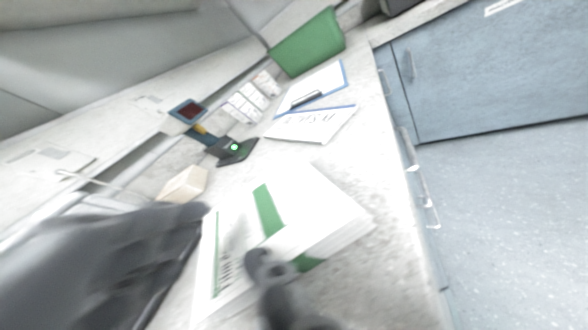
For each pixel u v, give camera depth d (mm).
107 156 388
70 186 337
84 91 414
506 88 666
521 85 648
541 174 717
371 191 157
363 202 153
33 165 307
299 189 158
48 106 364
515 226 649
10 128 322
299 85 612
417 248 110
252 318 132
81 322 54
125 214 59
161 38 603
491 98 711
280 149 322
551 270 540
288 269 79
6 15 325
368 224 124
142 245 73
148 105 476
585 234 556
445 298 342
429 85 705
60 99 380
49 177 316
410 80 699
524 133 862
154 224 66
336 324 51
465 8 489
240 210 182
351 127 250
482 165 856
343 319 104
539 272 549
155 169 472
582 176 652
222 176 376
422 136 972
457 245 694
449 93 721
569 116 794
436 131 922
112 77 464
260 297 72
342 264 126
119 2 465
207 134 384
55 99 375
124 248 68
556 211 623
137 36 543
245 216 169
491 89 679
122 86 475
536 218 636
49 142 328
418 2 559
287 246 122
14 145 301
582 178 648
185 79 592
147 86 493
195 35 723
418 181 966
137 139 440
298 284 77
